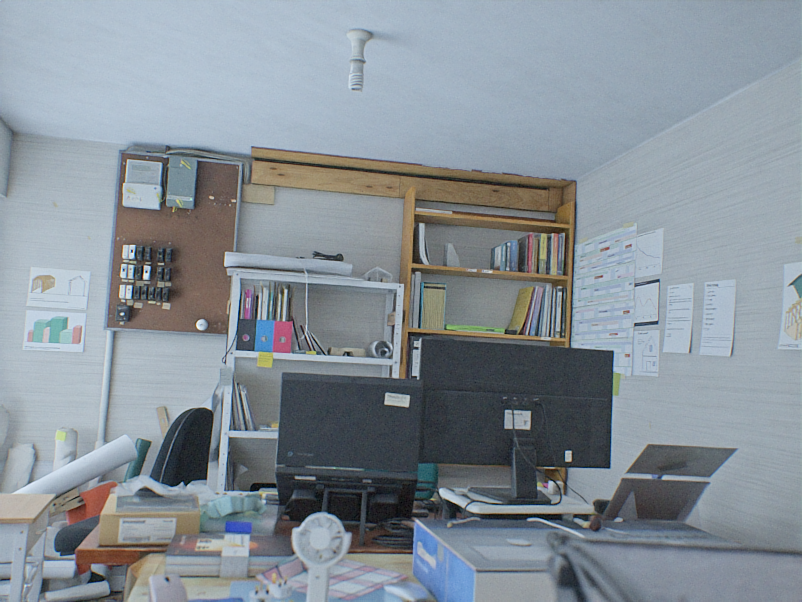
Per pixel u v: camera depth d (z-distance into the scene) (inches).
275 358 161.11
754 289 115.22
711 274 126.15
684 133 137.35
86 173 170.32
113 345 168.77
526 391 98.89
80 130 164.55
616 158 161.98
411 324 171.44
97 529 88.37
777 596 31.62
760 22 98.87
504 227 183.53
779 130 112.43
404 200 181.75
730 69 113.89
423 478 146.85
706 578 33.71
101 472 154.75
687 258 133.41
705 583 32.86
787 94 111.37
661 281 141.28
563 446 98.42
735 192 121.49
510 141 154.61
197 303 169.62
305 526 59.97
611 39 105.72
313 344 165.83
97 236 169.79
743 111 121.10
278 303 162.84
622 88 123.29
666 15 98.09
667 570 34.66
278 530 92.36
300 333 176.44
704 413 125.39
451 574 65.76
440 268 173.22
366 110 140.54
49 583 152.03
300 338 165.41
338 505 93.44
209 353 172.39
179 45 116.05
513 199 186.44
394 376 165.42
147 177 167.36
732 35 102.85
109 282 166.47
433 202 184.53
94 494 153.52
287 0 99.49
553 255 178.85
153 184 167.50
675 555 37.76
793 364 106.03
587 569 32.14
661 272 141.27
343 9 101.06
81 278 168.49
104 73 129.77
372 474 90.27
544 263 178.42
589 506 94.09
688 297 132.19
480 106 135.06
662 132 143.86
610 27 102.14
